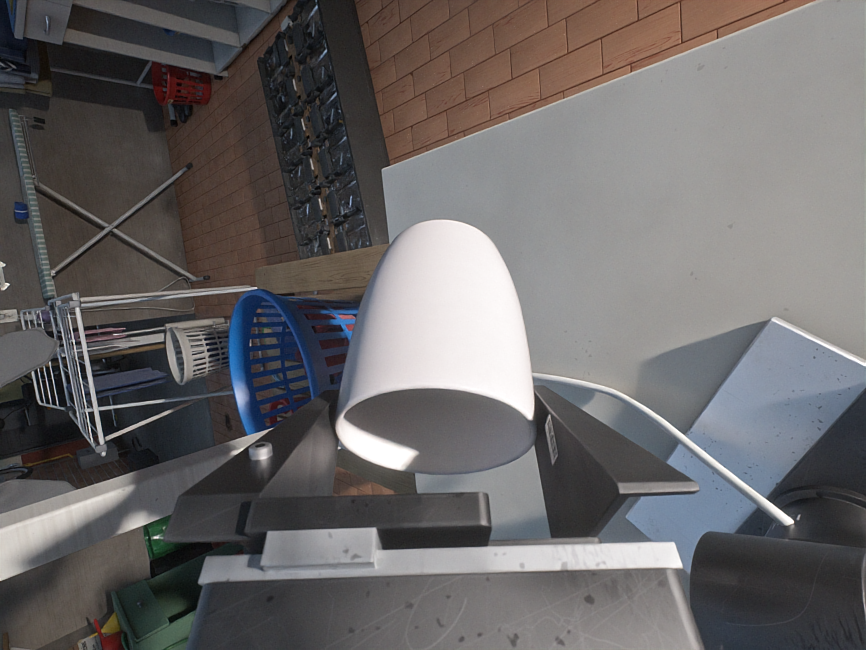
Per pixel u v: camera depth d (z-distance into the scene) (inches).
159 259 126.46
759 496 10.11
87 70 122.26
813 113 10.11
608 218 13.68
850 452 9.91
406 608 3.58
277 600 3.62
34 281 115.15
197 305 137.36
